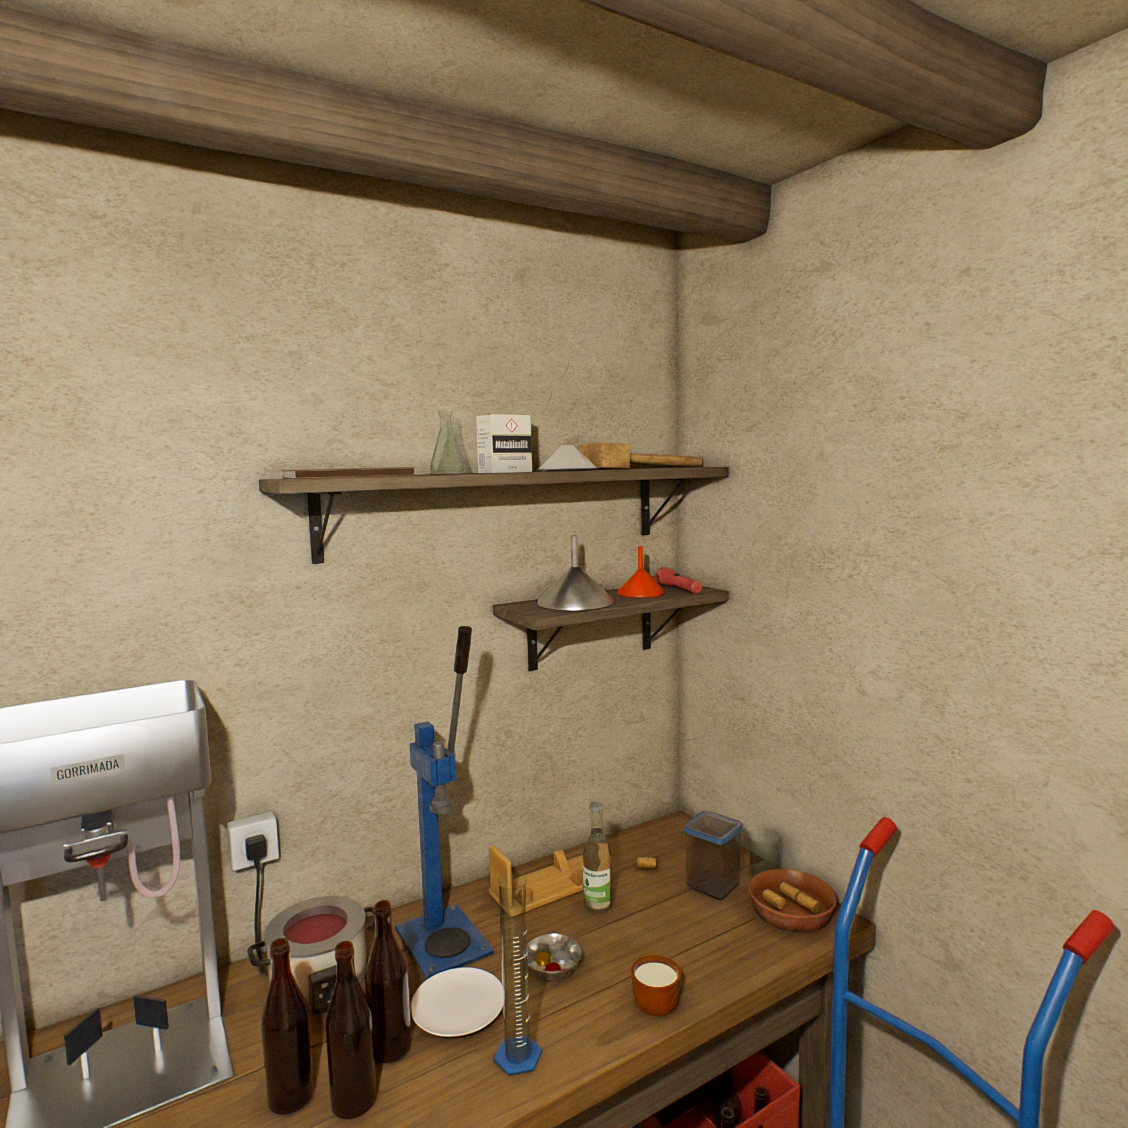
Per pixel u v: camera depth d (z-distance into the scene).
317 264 1.411
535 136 1.280
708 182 1.478
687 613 1.932
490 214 1.585
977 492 1.255
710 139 1.345
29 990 1.274
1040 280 1.144
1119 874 1.119
